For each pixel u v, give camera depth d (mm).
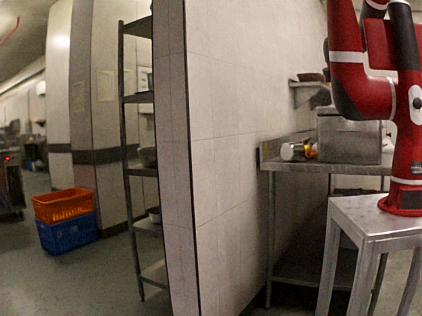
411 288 884
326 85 1964
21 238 2595
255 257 1506
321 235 1991
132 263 2219
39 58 7742
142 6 3106
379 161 1168
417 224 581
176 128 1001
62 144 4343
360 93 741
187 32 942
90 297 1680
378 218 668
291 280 1446
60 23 4132
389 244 577
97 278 1945
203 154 1053
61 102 4255
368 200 833
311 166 1296
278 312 1504
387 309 1300
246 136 1346
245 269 1406
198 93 1013
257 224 1500
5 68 7956
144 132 3303
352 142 1228
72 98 2708
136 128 3072
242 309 1414
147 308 1603
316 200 2787
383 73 3281
